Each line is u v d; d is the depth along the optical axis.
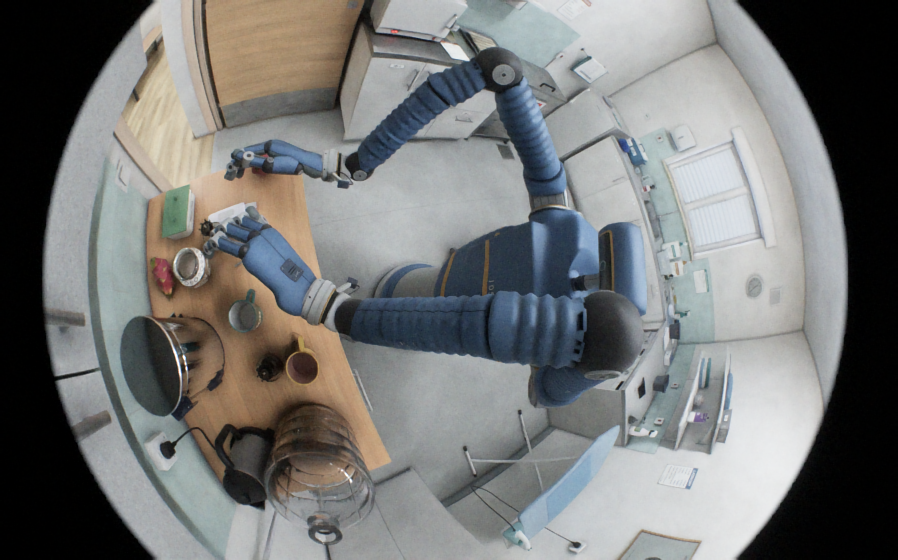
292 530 0.591
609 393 1.569
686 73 1.224
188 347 0.323
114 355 0.169
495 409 1.955
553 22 1.163
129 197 0.271
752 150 0.905
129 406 0.165
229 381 0.501
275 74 1.008
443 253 1.931
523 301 0.286
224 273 0.540
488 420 1.909
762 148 0.748
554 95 1.629
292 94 1.269
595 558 0.595
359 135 1.570
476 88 0.413
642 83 1.838
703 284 1.996
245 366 0.536
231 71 0.759
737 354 1.380
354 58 1.107
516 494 1.466
